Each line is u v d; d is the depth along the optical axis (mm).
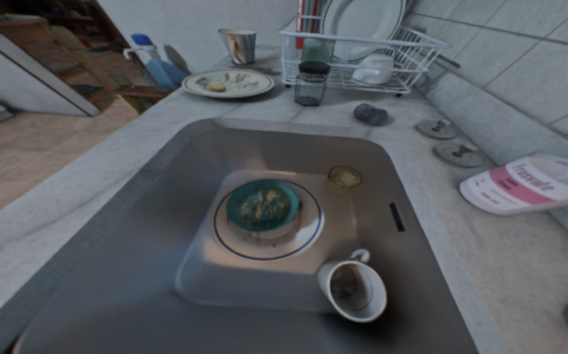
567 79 199
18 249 137
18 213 157
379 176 315
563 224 180
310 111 326
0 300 115
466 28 338
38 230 148
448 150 259
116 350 149
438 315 167
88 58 2811
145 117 279
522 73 241
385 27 411
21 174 1143
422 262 195
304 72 279
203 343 168
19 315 122
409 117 333
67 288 150
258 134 335
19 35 1210
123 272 198
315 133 318
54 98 1470
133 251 208
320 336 195
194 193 319
